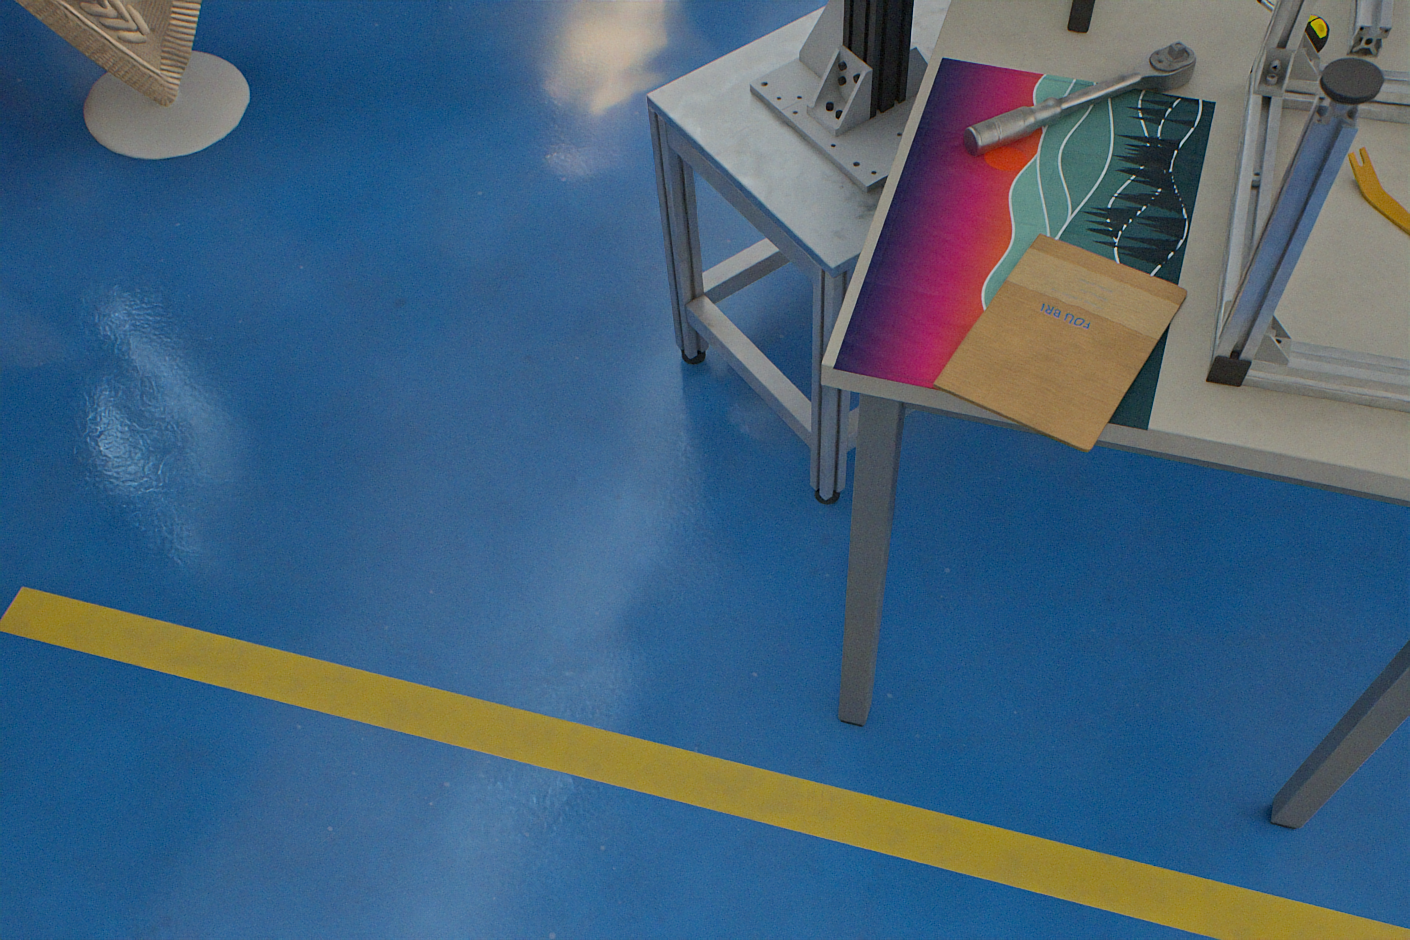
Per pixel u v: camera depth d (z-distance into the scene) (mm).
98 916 1667
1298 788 1599
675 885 1674
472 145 2319
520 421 2031
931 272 1149
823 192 1579
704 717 1787
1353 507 1933
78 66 2420
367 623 1864
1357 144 1216
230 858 1701
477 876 1684
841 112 1608
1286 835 1696
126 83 2166
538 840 1706
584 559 1911
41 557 1923
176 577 1904
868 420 1198
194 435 2025
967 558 1903
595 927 1650
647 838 1705
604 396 2052
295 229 2228
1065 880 1670
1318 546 1902
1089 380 1083
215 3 2503
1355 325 1115
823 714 1787
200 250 2208
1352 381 1054
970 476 1971
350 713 1797
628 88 2382
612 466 1989
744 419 2028
